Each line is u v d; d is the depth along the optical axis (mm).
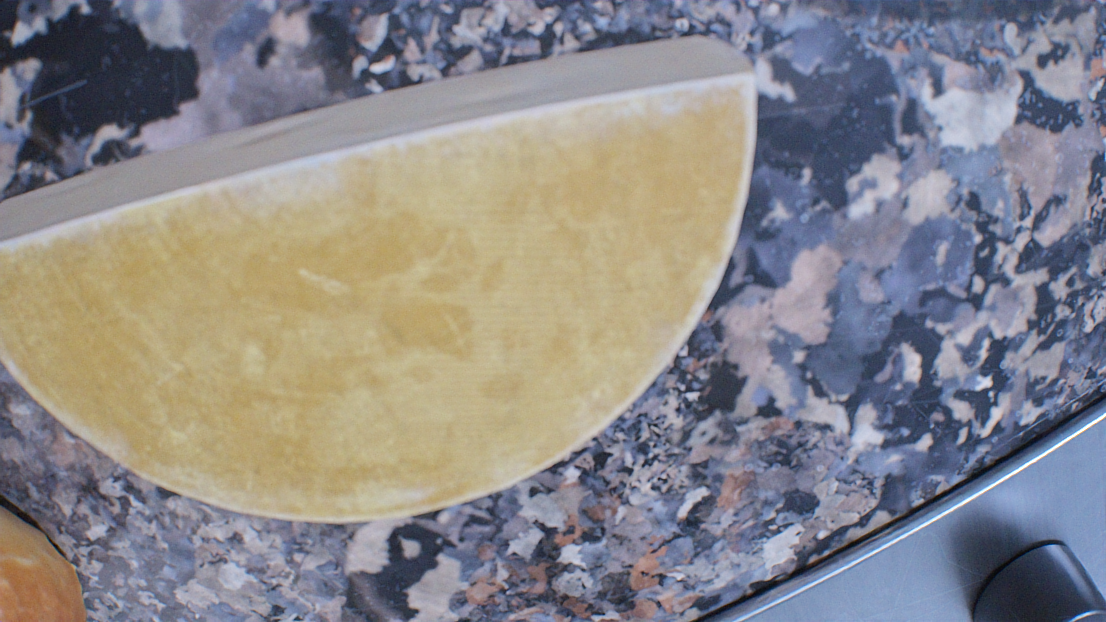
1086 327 194
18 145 148
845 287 181
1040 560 212
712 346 184
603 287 143
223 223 130
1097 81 166
